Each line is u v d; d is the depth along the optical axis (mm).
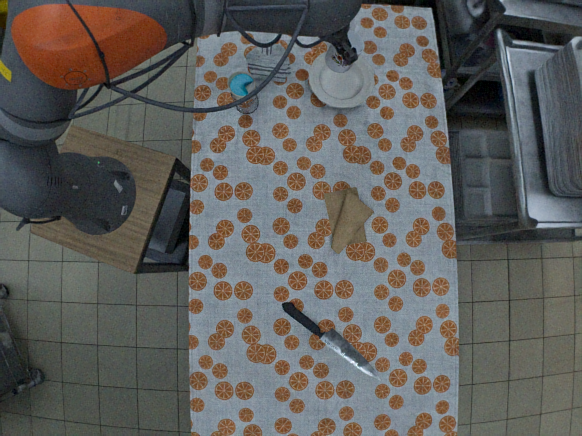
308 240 957
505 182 1367
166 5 430
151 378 1636
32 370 1574
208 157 982
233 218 963
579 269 1693
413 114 997
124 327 1663
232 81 890
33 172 659
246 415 905
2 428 1595
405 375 916
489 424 1607
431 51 1020
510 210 1354
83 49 390
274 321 933
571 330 1657
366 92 969
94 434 1600
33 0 362
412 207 967
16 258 1698
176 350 1652
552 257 1700
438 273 947
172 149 1761
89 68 411
